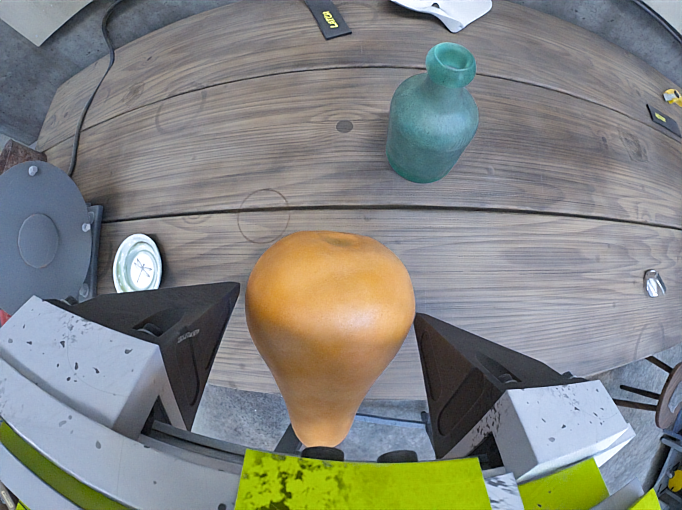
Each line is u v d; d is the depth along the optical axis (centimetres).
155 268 33.2
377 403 115.1
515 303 29.3
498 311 29.4
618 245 27.9
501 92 31.7
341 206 33.0
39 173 19.0
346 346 8.6
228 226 33.6
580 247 28.8
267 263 9.9
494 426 5.3
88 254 28.1
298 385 9.9
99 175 37.5
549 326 28.4
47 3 17.3
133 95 38.5
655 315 25.7
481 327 29.5
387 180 32.2
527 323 28.8
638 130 28.4
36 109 49.3
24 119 50.4
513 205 30.4
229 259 33.2
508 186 30.6
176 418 5.6
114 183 36.8
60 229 23.2
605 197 28.8
